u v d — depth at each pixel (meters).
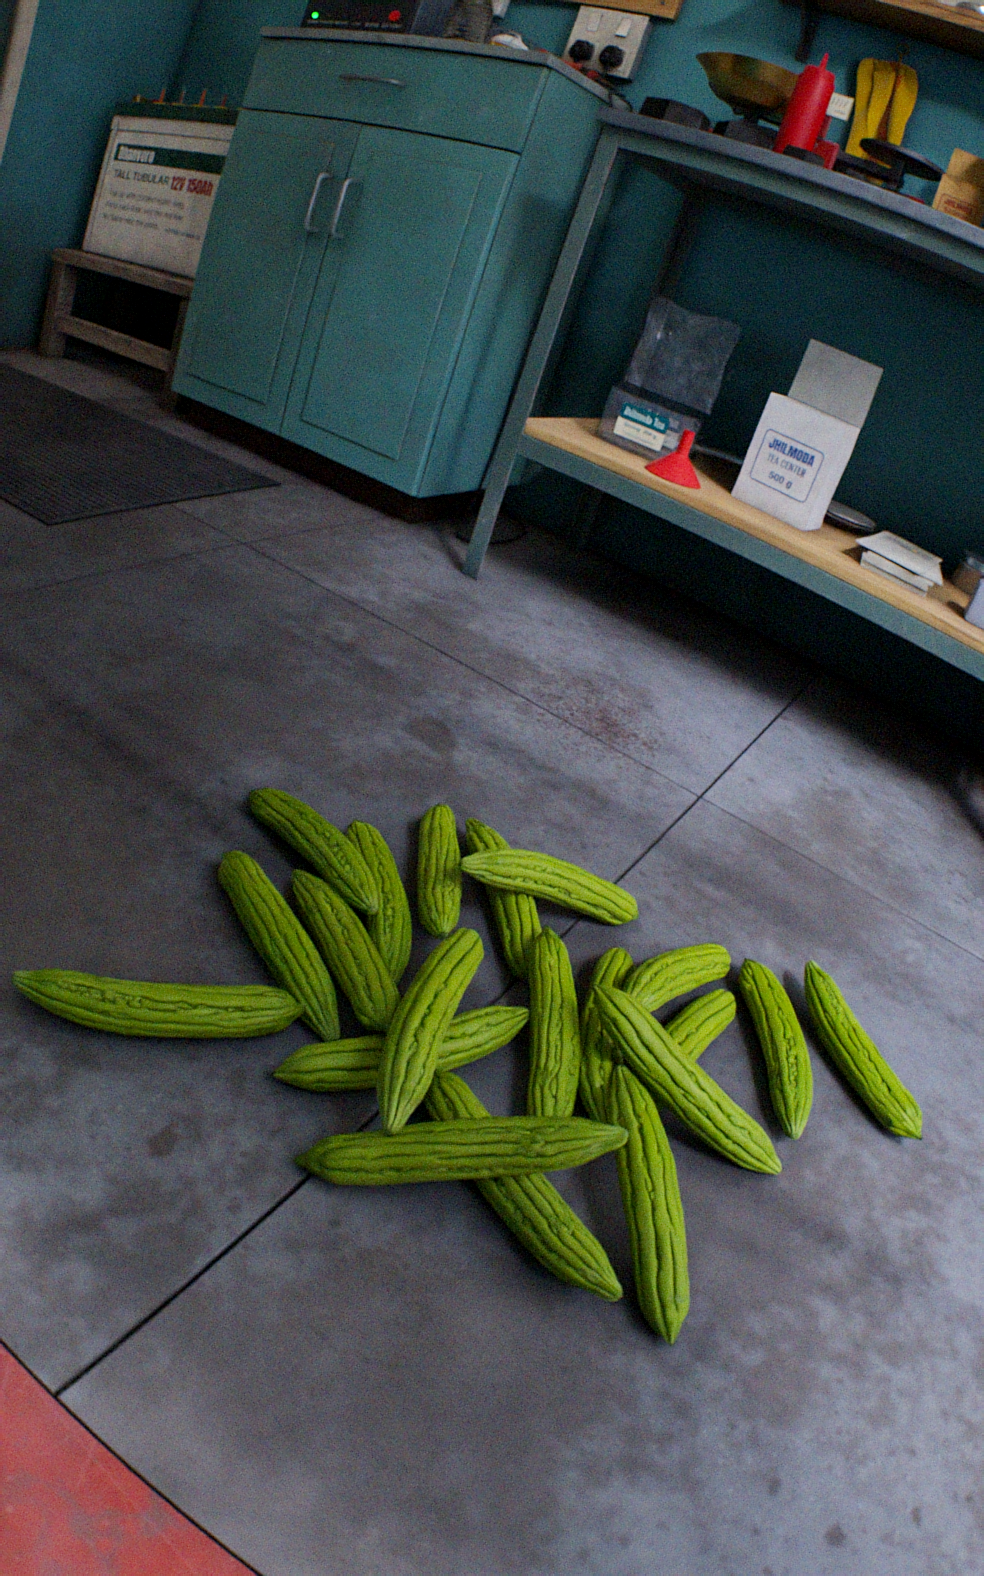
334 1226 0.513
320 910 0.697
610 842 0.956
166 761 0.842
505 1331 0.484
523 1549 0.368
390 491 1.613
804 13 1.198
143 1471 0.349
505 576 1.531
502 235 1.348
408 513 1.609
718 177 1.294
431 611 1.316
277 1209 0.510
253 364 1.613
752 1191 0.623
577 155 1.381
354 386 1.523
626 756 1.124
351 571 1.356
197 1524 0.335
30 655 0.917
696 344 1.574
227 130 1.617
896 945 0.950
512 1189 0.539
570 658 1.323
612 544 1.778
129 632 1.018
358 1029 0.651
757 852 1.027
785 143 1.114
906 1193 0.653
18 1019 0.556
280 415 1.621
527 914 0.764
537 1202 0.531
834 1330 0.532
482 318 1.430
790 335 1.487
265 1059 0.603
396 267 1.412
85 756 0.809
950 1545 0.398
